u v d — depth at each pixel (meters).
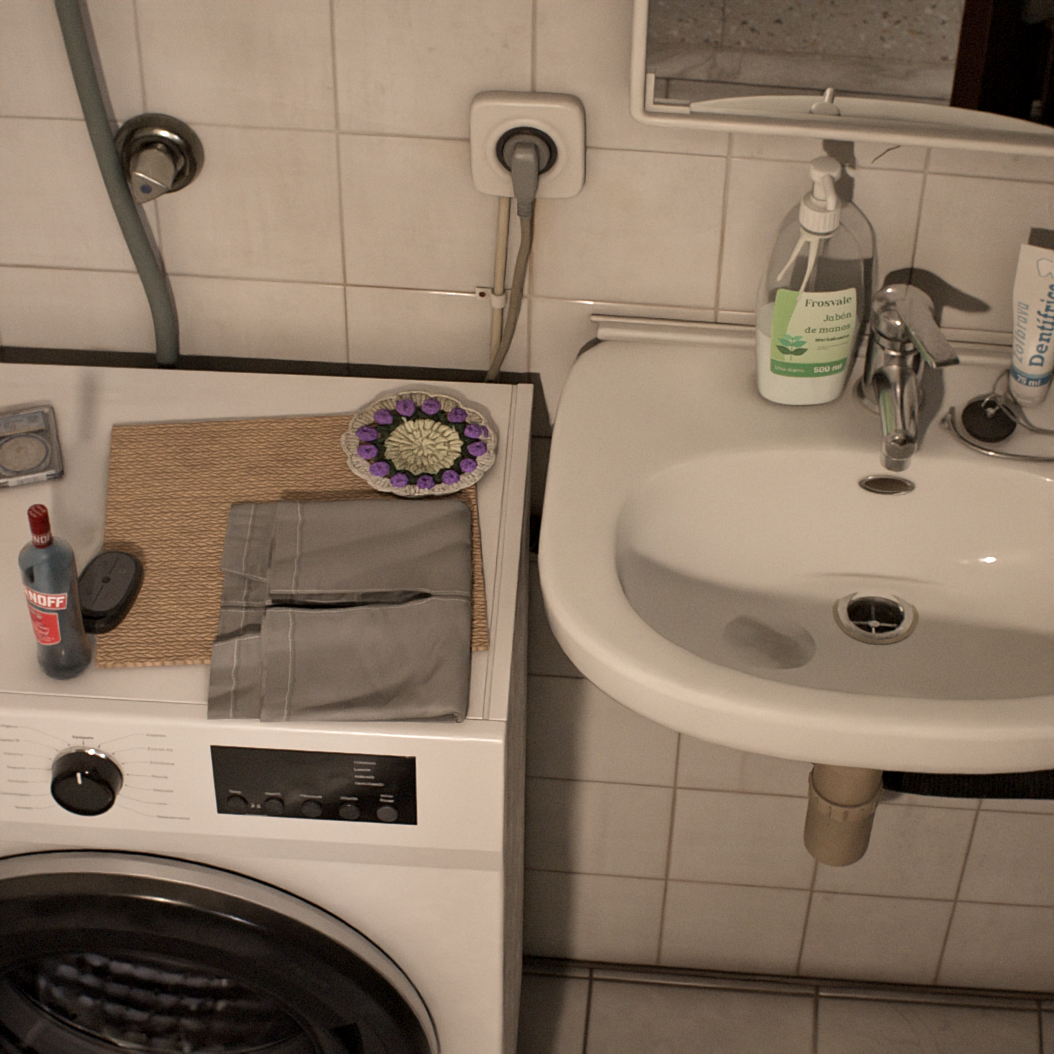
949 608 1.872
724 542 1.874
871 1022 2.532
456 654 1.724
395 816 1.742
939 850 2.386
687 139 1.803
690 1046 2.512
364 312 1.957
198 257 1.931
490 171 1.826
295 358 2.000
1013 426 1.848
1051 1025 2.528
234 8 1.756
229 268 1.937
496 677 1.730
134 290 1.963
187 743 1.711
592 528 1.779
